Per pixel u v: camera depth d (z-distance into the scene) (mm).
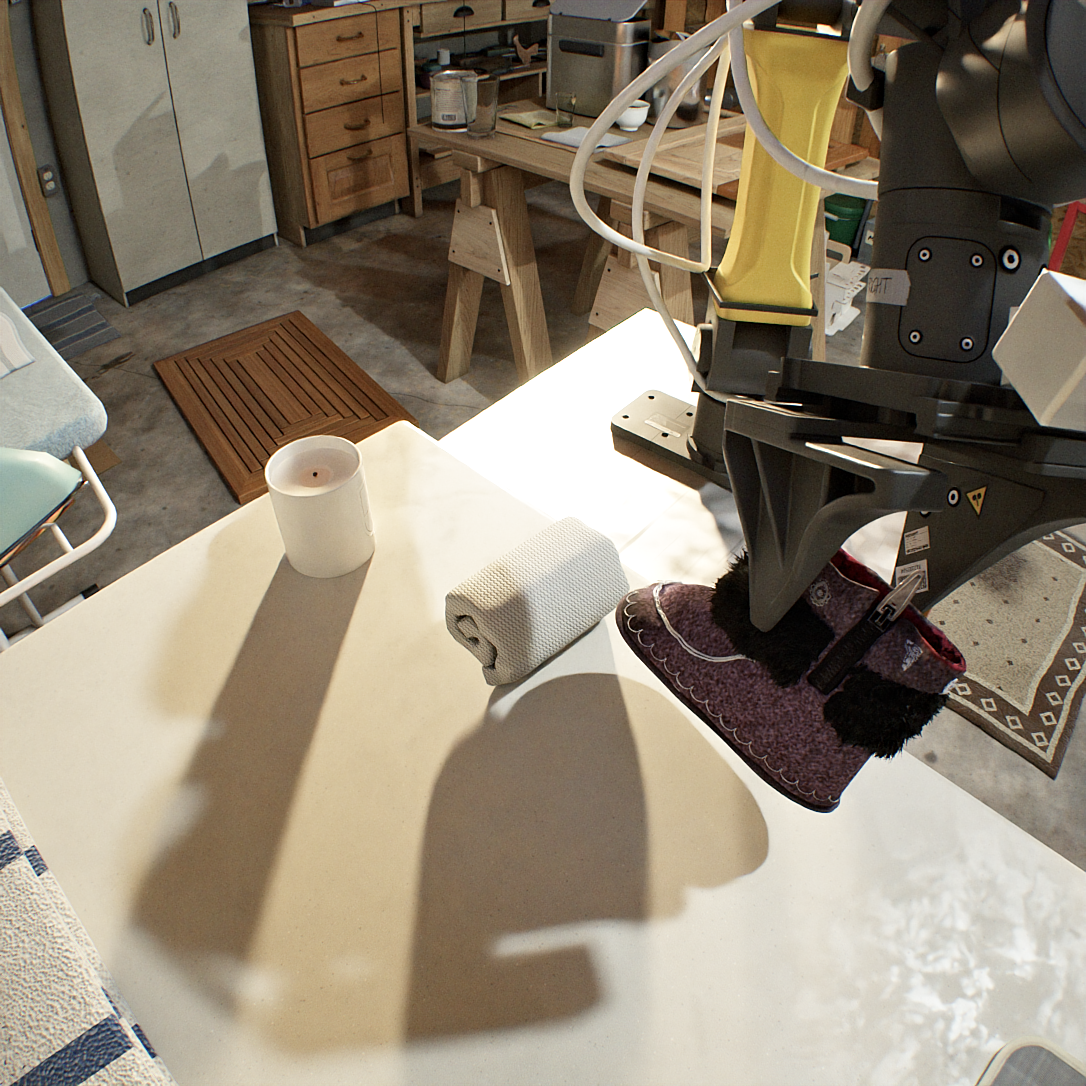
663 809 372
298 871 343
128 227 2439
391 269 2785
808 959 319
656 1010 305
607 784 381
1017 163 169
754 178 477
